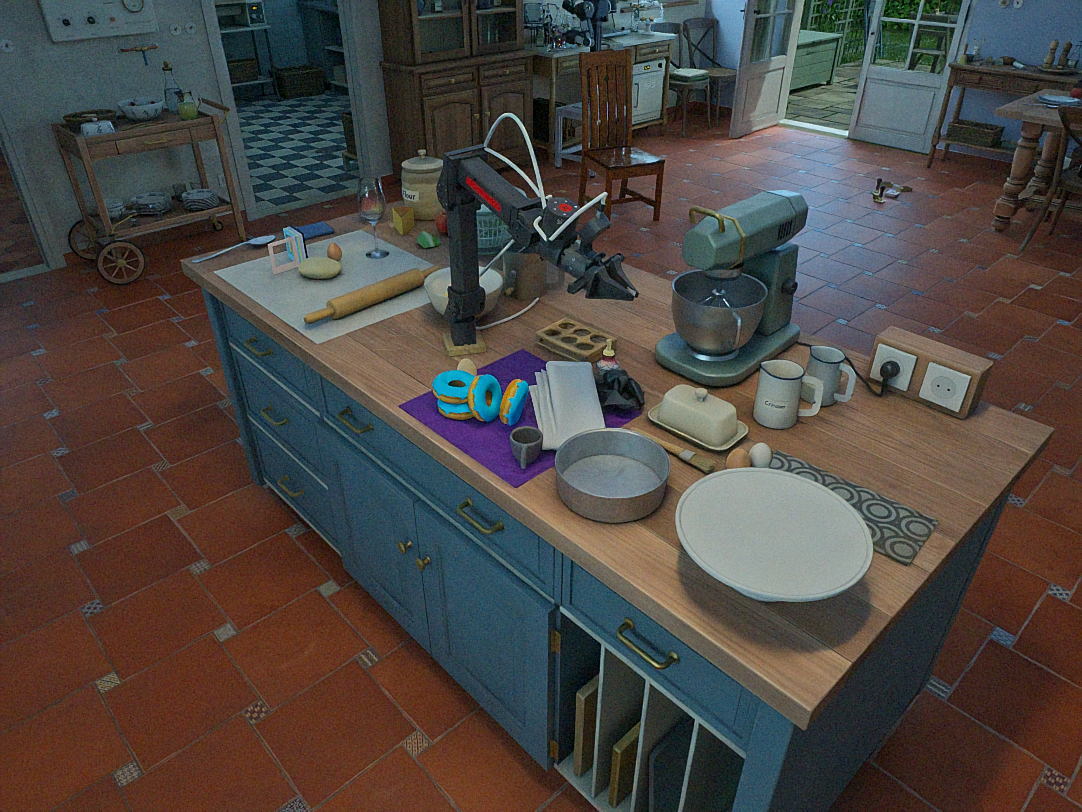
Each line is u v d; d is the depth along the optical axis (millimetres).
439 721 2022
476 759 1932
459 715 2037
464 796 1851
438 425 1557
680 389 1551
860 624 1129
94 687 2108
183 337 3809
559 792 1862
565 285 2130
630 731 1628
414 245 2378
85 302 4145
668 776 1620
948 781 1882
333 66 8607
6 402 3313
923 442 1510
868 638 1107
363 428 1825
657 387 1681
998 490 1387
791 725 1093
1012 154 5773
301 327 1918
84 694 2089
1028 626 2287
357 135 5624
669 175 6084
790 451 1485
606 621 1393
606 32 6494
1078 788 1866
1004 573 2468
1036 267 4551
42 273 4470
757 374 1728
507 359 1781
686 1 7377
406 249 2351
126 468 2926
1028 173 6055
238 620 2306
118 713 2040
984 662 2179
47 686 2110
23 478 2874
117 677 2136
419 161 2493
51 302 4145
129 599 2375
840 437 1524
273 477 2613
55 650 2212
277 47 8557
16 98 4063
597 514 1306
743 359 1713
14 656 2194
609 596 1353
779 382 1495
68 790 1862
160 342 3766
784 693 1032
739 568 1087
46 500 2769
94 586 2420
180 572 2471
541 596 1530
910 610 1403
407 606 2074
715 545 1126
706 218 1573
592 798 1730
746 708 1195
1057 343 3762
